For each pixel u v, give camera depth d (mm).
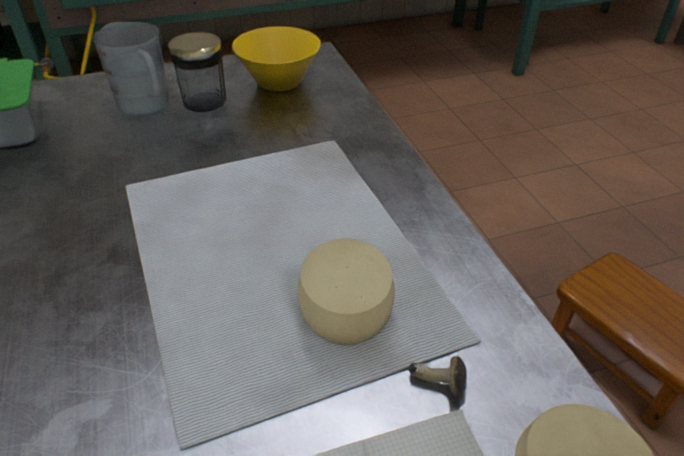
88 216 782
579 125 2695
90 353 611
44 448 531
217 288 679
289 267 707
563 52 3304
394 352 612
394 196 821
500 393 579
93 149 905
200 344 618
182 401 565
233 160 885
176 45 934
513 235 2105
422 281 691
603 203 2252
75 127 954
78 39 2889
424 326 639
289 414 559
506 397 575
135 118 978
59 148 907
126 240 746
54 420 552
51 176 850
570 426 469
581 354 1706
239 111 998
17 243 740
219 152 902
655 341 1460
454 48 3333
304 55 1082
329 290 581
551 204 2244
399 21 3634
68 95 1036
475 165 2441
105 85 1066
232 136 937
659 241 2087
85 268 707
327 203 802
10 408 561
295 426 549
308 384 581
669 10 3281
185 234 751
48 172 858
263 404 563
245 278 692
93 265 711
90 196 815
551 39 3442
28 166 869
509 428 550
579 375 596
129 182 841
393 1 3583
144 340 625
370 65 3156
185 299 666
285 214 783
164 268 704
